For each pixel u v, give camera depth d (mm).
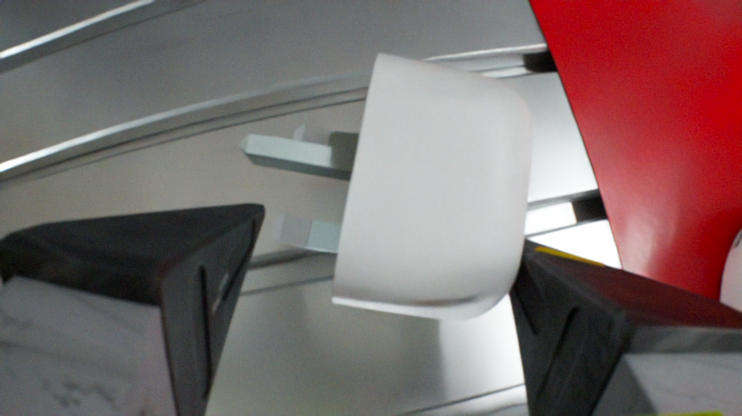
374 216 79
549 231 142
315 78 149
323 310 135
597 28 156
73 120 145
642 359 52
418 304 84
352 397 131
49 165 154
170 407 54
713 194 145
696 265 140
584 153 147
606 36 156
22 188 139
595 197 157
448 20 155
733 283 124
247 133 145
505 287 83
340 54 151
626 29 157
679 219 143
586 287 66
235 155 143
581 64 153
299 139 113
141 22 153
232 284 85
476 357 134
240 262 92
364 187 79
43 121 145
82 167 142
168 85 148
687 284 138
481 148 82
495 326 136
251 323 134
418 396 131
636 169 146
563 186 144
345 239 79
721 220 143
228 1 155
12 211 138
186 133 157
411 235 79
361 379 132
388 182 80
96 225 63
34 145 143
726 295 127
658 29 158
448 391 132
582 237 141
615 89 151
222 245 75
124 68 149
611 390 53
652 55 155
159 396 50
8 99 146
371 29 153
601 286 67
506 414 134
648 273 139
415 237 79
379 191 79
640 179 145
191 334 62
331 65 150
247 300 135
